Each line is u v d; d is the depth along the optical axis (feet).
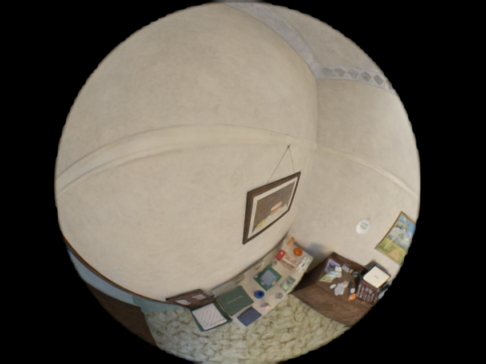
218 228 1.347
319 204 3.111
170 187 0.788
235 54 0.514
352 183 1.911
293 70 1.013
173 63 0.323
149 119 0.479
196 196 0.981
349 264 1.581
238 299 1.883
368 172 1.340
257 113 1.025
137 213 0.633
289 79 1.062
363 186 1.556
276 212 2.302
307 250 3.705
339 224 2.396
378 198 1.034
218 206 1.202
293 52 0.760
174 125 0.624
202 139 0.762
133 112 0.365
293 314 1.700
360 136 1.310
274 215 2.302
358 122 1.193
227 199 1.246
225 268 2.104
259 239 2.460
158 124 0.542
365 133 1.116
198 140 0.745
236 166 1.144
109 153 0.315
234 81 0.705
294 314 1.679
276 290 2.213
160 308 1.481
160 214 0.794
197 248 1.249
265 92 0.953
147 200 0.678
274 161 1.544
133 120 0.395
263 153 1.327
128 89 0.227
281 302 2.632
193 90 0.569
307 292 1.998
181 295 1.446
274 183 1.643
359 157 1.515
